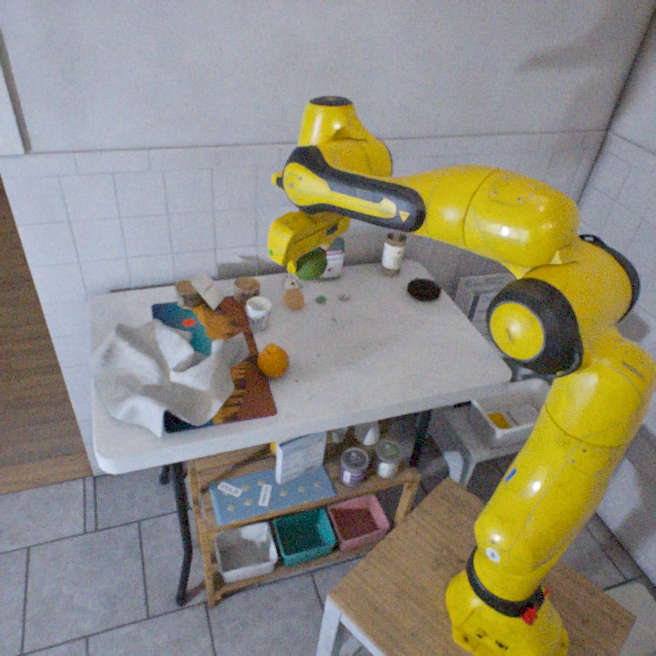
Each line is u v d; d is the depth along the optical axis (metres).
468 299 1.623
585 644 0.992
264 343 1.287
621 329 1.669
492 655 0.955
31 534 1.653
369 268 1.581
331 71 1.248
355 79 1.277
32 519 1.690
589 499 0.713
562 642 0.985
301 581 1.612
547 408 0.697
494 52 1.348
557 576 1.088
